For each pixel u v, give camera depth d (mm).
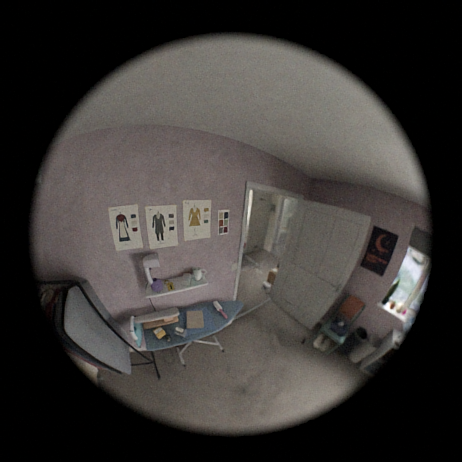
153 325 727
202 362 983
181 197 748
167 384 565
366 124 156
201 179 776
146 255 730
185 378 715
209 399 491
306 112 304
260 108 368
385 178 424
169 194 698
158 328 674
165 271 846
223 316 975
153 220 693
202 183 790
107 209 495
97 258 512
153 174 598
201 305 1072
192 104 347
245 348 1237
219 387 666
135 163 510
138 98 201
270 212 4148
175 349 1086
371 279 861
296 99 244
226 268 1179
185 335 728
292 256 1735
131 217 604
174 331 696
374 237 854
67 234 325
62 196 243
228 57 95
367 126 162
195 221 858
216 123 548
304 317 1536
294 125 445
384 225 714
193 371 835
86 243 442
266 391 588
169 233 780
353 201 1077
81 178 316
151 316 730
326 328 1025
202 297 1142
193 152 676
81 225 396
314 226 1405
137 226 643
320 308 1325
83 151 255
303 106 272
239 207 1024
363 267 993
